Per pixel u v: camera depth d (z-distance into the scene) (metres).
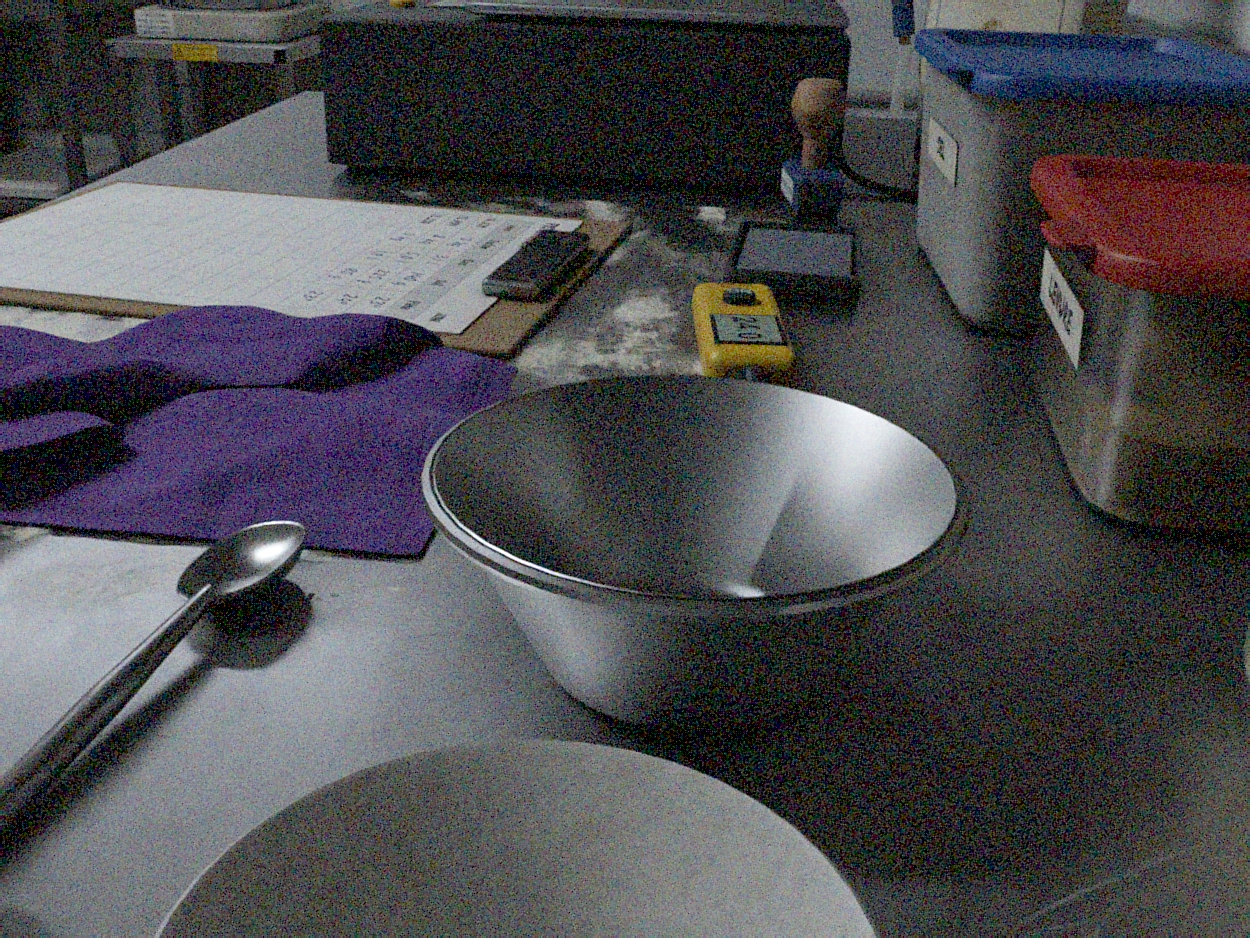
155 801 0.261
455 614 0.331
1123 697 0.306
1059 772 0.278
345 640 0.318
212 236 0.652
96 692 0.277
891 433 0.320
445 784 0.207
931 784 0.273
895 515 0.308
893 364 0.519
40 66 4.098
